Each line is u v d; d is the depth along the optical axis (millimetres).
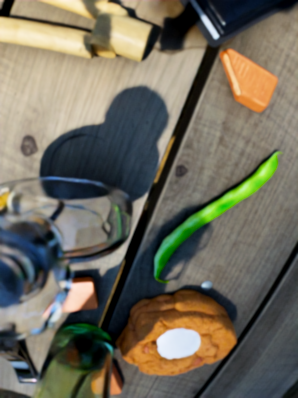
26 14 119
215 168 161
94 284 174
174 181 161
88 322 188
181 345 181
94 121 144
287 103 153
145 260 176
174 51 136
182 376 223
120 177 156
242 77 134
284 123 157
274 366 238
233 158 161
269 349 226
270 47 140
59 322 186
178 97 145
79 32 113
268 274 194
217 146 157
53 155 146
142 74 139
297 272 198
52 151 146
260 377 241
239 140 157
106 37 113
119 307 187
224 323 179
